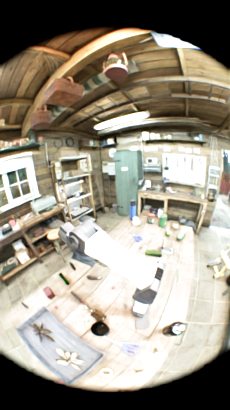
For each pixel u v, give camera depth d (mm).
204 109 717
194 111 909
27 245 1761
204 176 1755
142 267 212
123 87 646
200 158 1658
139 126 1821
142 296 197
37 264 1533
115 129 2033
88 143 2480
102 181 3580
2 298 609
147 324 299
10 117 686
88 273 678
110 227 2679
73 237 248
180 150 1889
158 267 216
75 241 247
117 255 228
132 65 260
